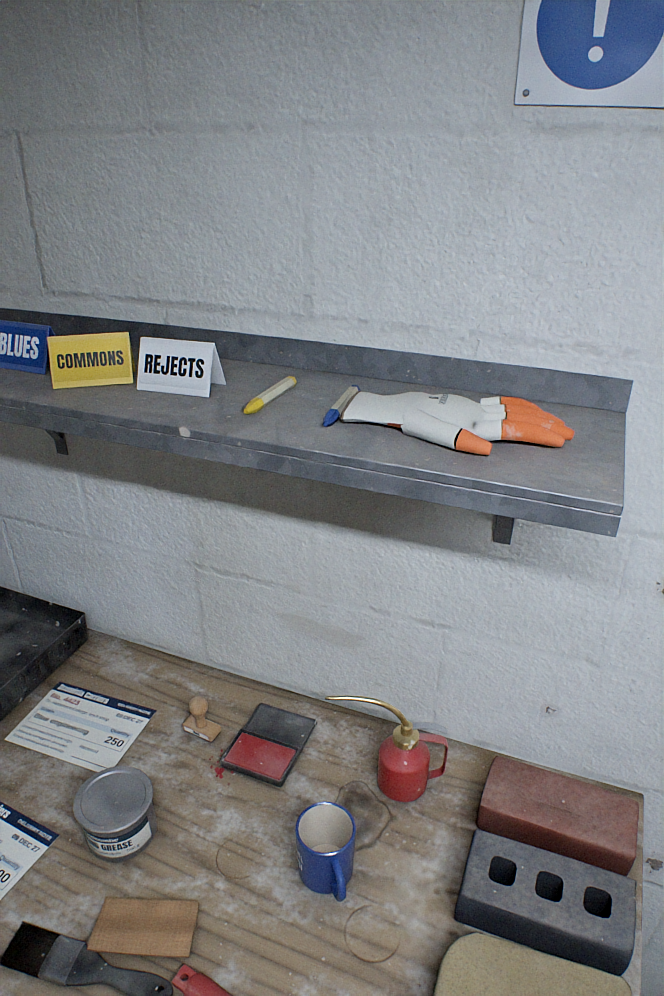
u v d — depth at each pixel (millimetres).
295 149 775
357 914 857
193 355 800
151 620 1279
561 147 674
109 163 871
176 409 768
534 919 788
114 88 821
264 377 868
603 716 985
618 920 784
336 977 788
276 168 794
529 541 898
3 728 1124
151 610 1265
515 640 981
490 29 648
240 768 1044
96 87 828
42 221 953
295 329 883
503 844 876
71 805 995
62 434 1131
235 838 952
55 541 1279
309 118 753
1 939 818
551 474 627
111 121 843
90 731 1121
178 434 727
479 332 794
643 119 635
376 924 845
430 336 819
